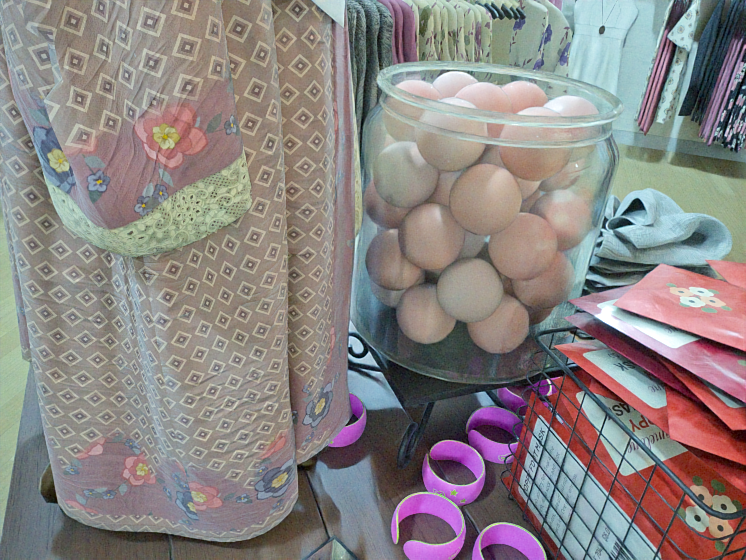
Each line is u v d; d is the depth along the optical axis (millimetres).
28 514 622
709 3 4221
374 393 829
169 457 537
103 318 487
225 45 367
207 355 478
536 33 1972
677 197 3805
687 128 4611
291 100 449
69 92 337
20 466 673
